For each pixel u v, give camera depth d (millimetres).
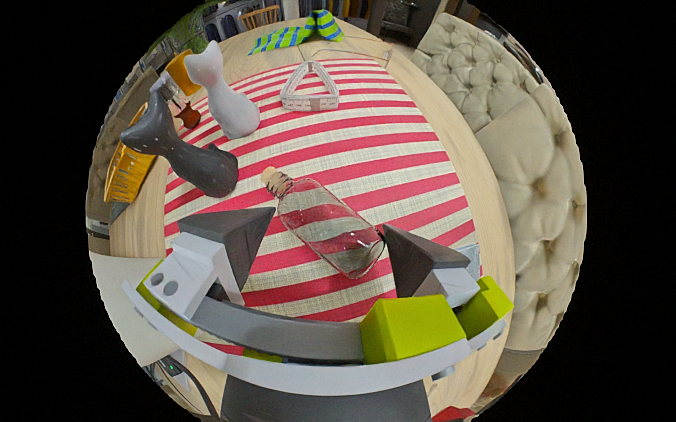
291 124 143
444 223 130
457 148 153
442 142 152
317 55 185
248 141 137
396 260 79
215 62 52
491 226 134
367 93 160
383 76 174
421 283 54
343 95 157
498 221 137
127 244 95
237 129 121
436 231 128
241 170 130
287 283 113
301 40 205
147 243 105
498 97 187
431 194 135
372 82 167
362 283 116
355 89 161
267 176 102
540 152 69
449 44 213
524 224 122
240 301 53
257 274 113
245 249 61
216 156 94
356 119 148
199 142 136
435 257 51
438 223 129
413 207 131
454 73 280
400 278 72
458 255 55
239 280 53
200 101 155
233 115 105
